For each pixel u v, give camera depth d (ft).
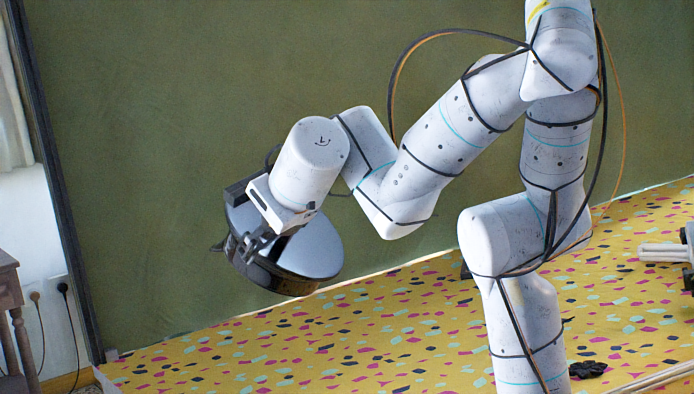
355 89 11.621
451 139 7.129
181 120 11.040
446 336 10.187
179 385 10.184
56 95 10.602
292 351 10.455
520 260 7.657
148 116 10.927
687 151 13.124
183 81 11.014
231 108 11.186
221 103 11.148
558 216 7.669
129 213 10.988
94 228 10.867
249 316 11.434
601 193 12.787
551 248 7.346
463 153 7.175
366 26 11.598
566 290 10.687
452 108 7.089
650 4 12.699
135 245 11.043
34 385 16.932
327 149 7.353
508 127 7.172
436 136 7.163
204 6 10.974
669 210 12.212
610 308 10.147
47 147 10.487
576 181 7.532
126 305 11.052
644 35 12.732
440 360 9.752
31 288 18.065
